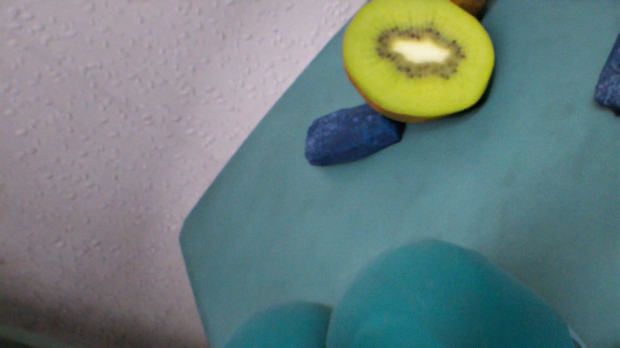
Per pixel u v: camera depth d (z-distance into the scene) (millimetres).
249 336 52
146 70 276
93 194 294
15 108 237
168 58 281
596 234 172
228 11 289
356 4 340
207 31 287
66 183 278
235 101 326
